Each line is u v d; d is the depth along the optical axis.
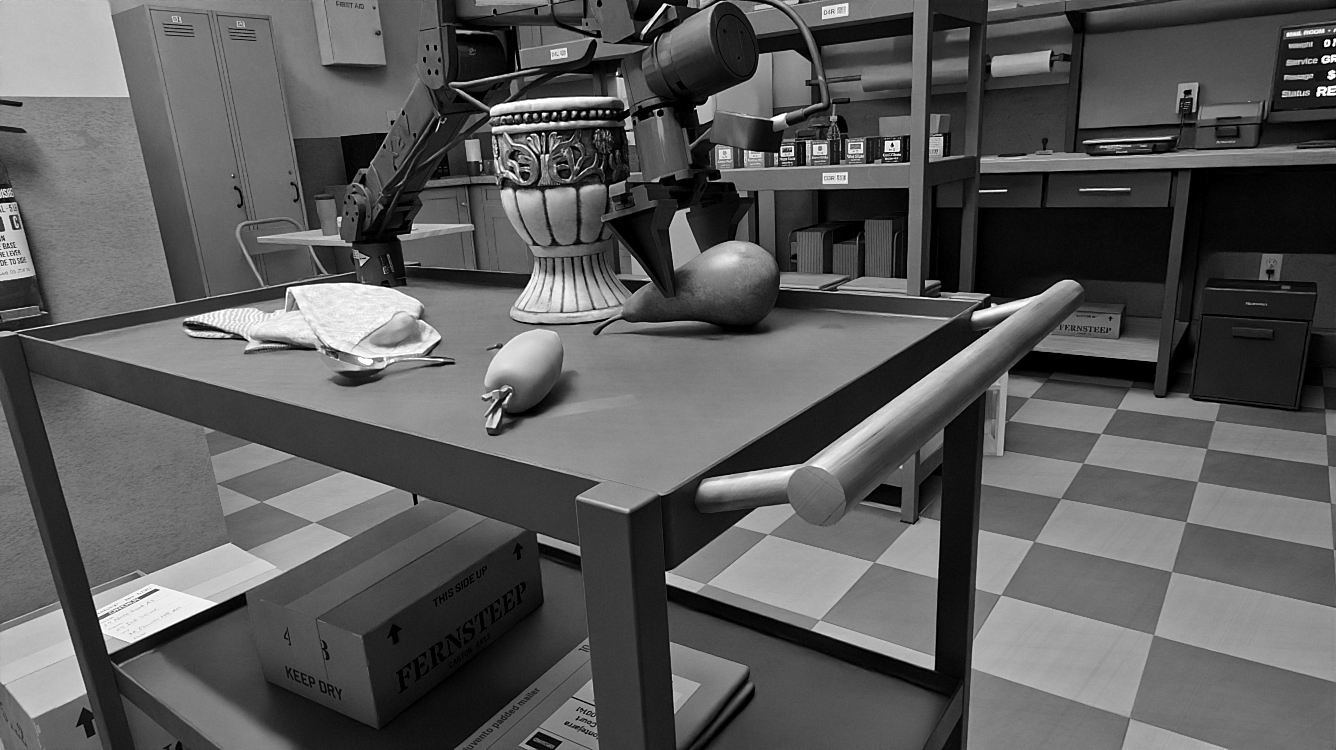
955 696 0.767
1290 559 1.977
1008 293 4.105
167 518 1.905
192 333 0.823
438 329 0.791
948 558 0.766
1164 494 2.354
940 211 4.200
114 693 0.899
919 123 1.980
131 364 0.646
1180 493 2.354
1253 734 1.431
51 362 0.757
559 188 0.745
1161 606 1.820
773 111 4.604
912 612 1.852
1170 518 2.212
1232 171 3.393
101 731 0.908
